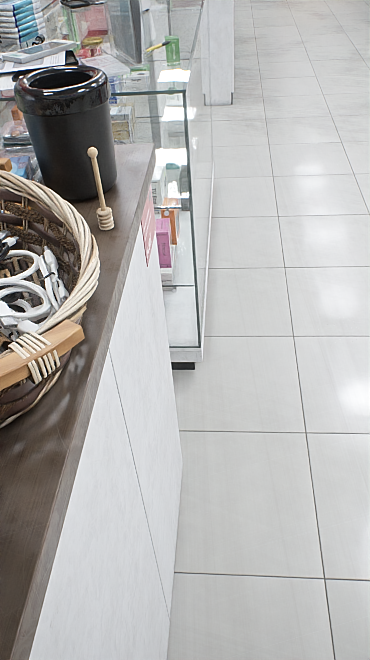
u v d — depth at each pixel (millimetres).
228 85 3822
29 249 650
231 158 3208
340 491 1489
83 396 484
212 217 2688
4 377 362
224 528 1429
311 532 1404
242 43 5211
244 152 3261
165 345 1179
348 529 1404
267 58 4763
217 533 1420
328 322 2029
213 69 3756
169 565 1243
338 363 1862
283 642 1212
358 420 1670
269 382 1816
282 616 1253
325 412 1703
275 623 1243
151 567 973
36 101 663
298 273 2280
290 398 1756
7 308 478
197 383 1834
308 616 1250
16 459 436
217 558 1369
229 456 1601
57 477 420
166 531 1190
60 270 601
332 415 1692
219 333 2022
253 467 1566
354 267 2286
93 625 572
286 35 5333
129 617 768
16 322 468
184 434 1674
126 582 747
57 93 656
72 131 691
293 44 5060
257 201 2783
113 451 669
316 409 1715
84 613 538
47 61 1433
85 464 542
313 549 1369
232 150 3296
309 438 1631
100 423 604
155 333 1029
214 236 2550
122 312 724
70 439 447
